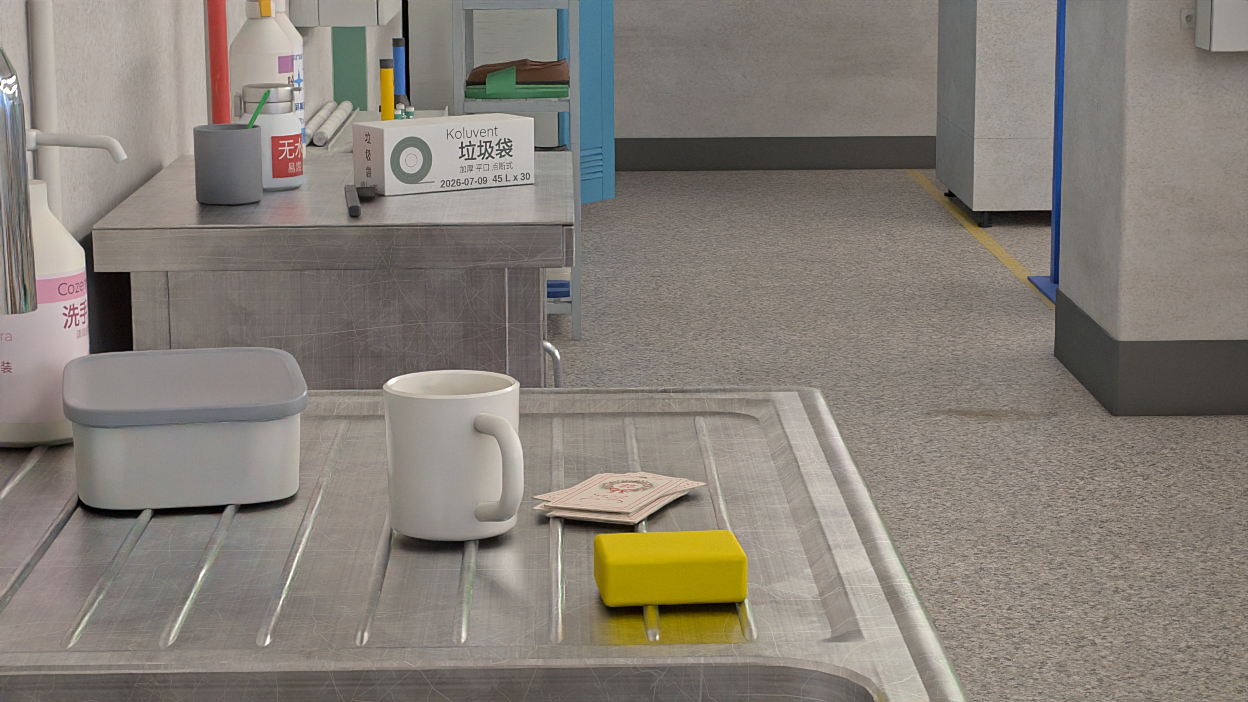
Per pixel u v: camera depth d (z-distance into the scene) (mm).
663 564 1273
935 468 5463
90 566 1363
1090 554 4795
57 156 2371
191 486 1471
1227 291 5908
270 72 2900
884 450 5628
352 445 1636
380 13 4600
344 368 2593
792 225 8967
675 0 10370
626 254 8350
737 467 1572
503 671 1180
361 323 2585
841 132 10482
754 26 10396
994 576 4655
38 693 1177
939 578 4644
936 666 1163
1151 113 5830
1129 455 5569
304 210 2645
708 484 1529
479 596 1305
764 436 1654
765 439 1646
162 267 2557
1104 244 6051
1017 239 8621
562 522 1440
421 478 1390
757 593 1307
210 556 1373
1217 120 5837
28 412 1618
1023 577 4647
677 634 1240
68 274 1619
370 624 1253
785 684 1182
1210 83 5821
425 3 7772
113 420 1450
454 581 1332
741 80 10434
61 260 1613
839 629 1238
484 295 2583
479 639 1234
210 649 1200
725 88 10439
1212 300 5911
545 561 1368
